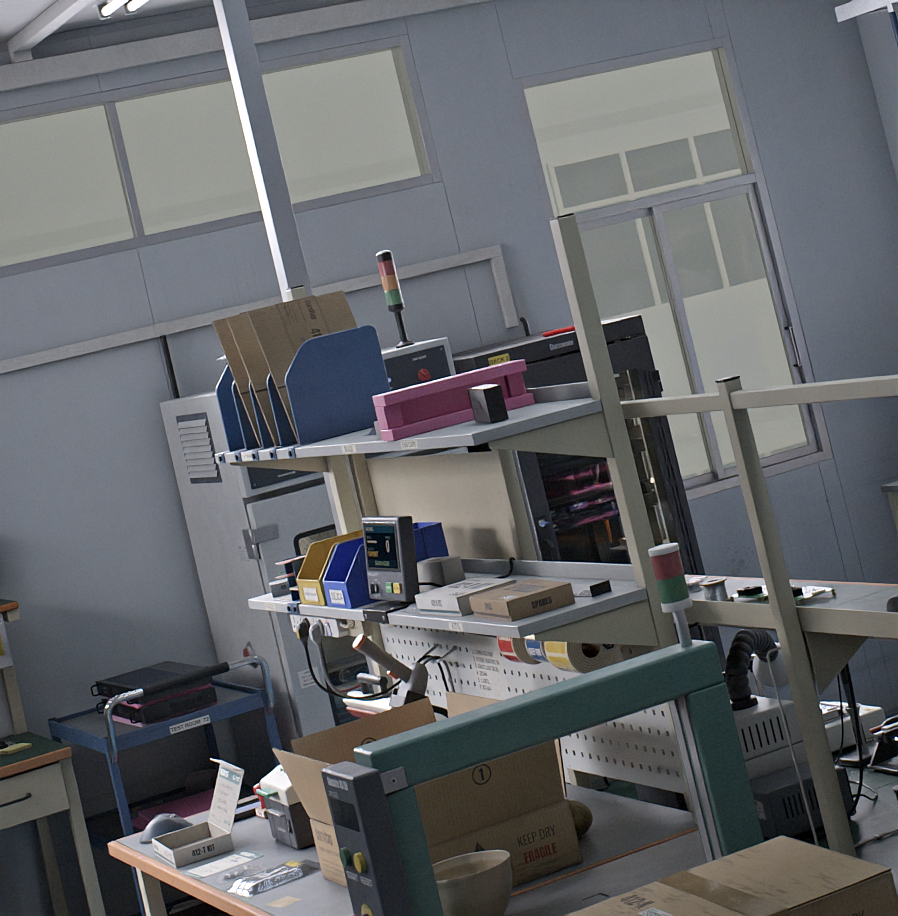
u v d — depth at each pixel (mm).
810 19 9256
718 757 4097
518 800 4342
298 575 5445
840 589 4363
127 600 7880
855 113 9268
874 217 9227
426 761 3896
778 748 4646
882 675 8925
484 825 4313
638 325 7907
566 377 7744
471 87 8654
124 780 7784
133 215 8125
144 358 8031
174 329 8058
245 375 5647
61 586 7804
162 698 7190
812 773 4146
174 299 8103
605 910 3604
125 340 7987
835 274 9119
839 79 9264
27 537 7787
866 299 9155
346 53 8491
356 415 5363
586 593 4549
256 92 6025
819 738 4133
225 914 7411
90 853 7115
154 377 8034
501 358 7699
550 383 7719
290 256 5991
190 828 5349
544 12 8816
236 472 7347
